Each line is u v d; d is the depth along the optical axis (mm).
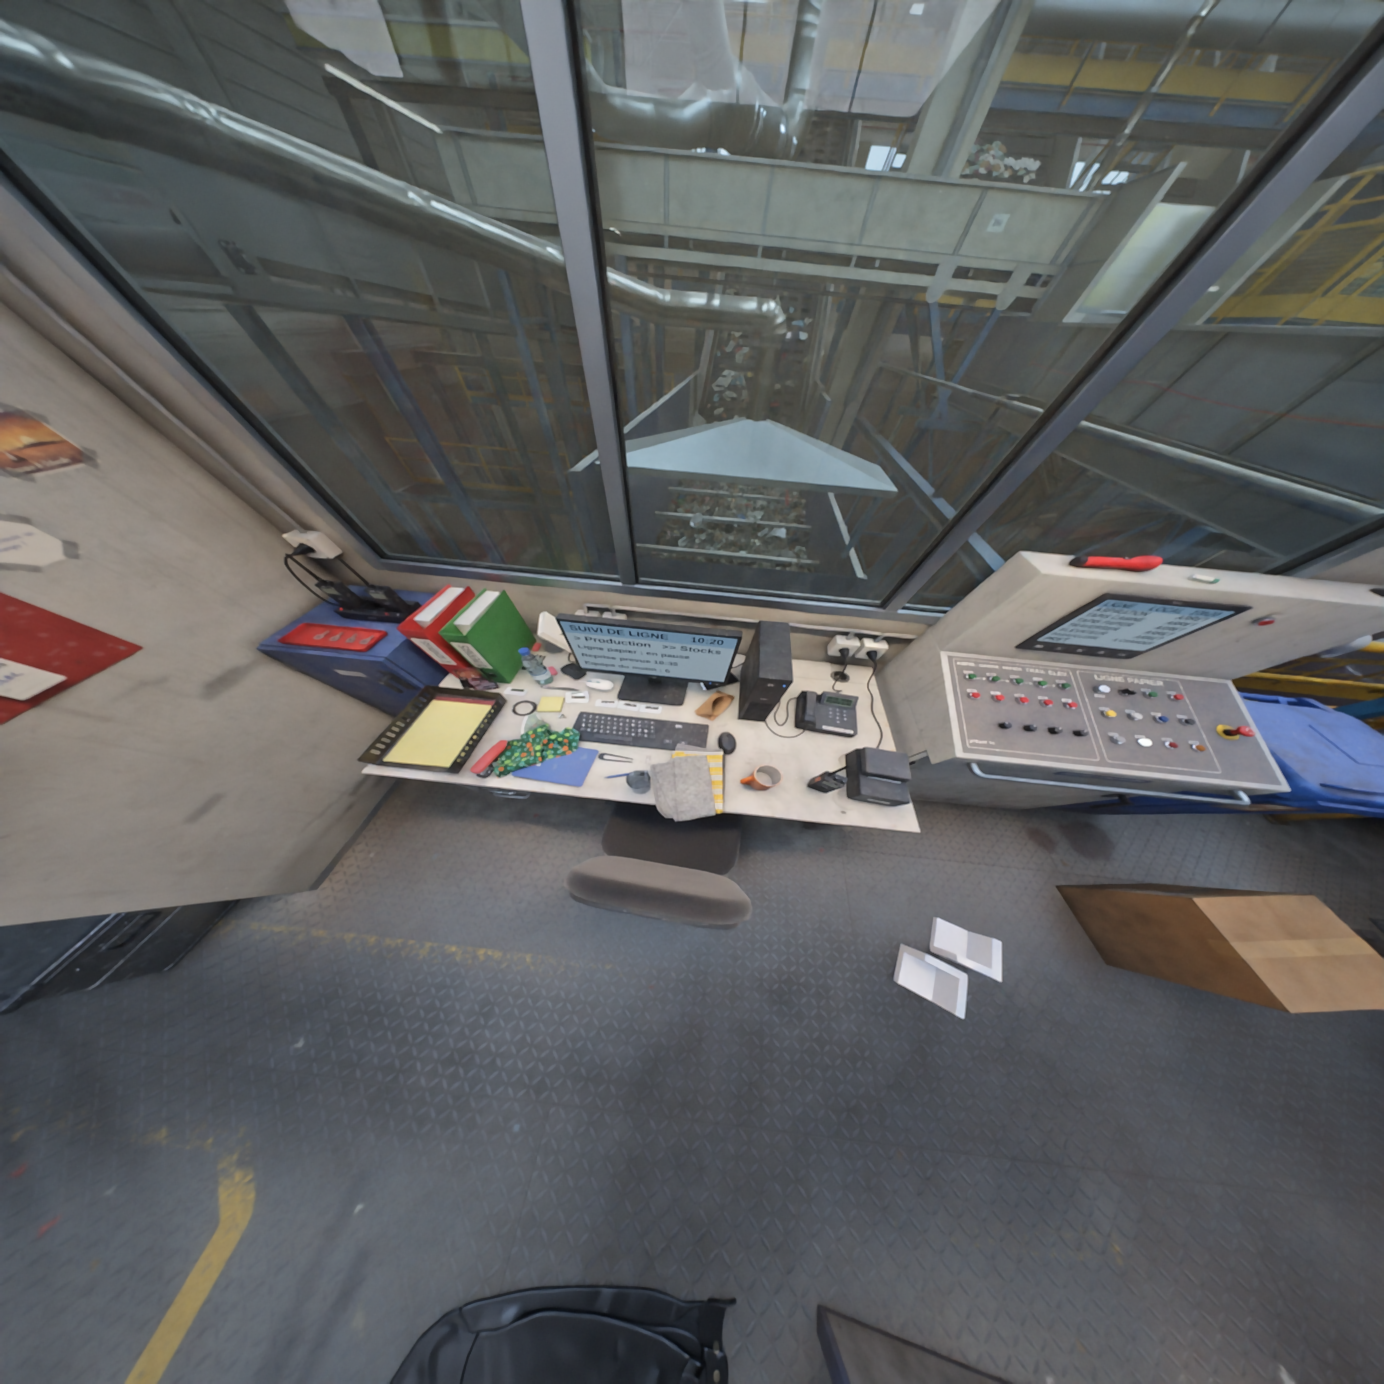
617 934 1265
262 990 1112
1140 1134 1016
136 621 780
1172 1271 868
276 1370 728
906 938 1309
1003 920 1368
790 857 1481
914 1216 900
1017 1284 844
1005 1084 1068
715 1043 1091
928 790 1402
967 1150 978
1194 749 917
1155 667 1000
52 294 569
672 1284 818
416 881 1341
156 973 1125
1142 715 959
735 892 746
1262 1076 1113
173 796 888
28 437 625
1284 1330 824
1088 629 878
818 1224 884
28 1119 921
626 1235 857
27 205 487
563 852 1442
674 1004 1147
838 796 973
